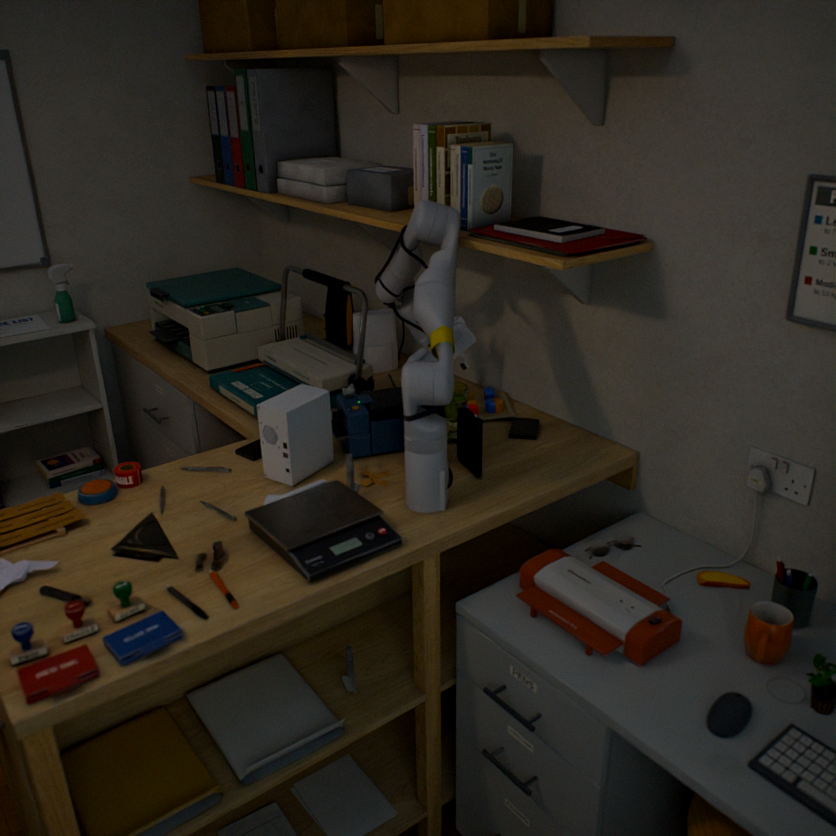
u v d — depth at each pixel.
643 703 1.455
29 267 2.853
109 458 3.035
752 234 1.644
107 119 2.875
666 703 1.454
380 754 2.128
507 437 2.118
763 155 1.584
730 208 1.667
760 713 1.428
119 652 1.334
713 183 1.683
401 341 2.748
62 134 2.802
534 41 1.631
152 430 2.909
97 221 2.961
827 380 1.598
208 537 1.692
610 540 1.951
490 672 1.697
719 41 1.595
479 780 1.850
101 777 1.580
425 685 1.809
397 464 1.985
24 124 2.722
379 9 2.204
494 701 1.716
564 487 1.882
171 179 3.077
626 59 1.772
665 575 1.815
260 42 2.589
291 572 1.570
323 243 2.989
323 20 2.227
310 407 1.878
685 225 1.762
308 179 2.464
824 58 1.449
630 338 1.962
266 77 2.494
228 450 2.074
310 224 3.029
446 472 1.763
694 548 1.913
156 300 2.786
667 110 1.724
